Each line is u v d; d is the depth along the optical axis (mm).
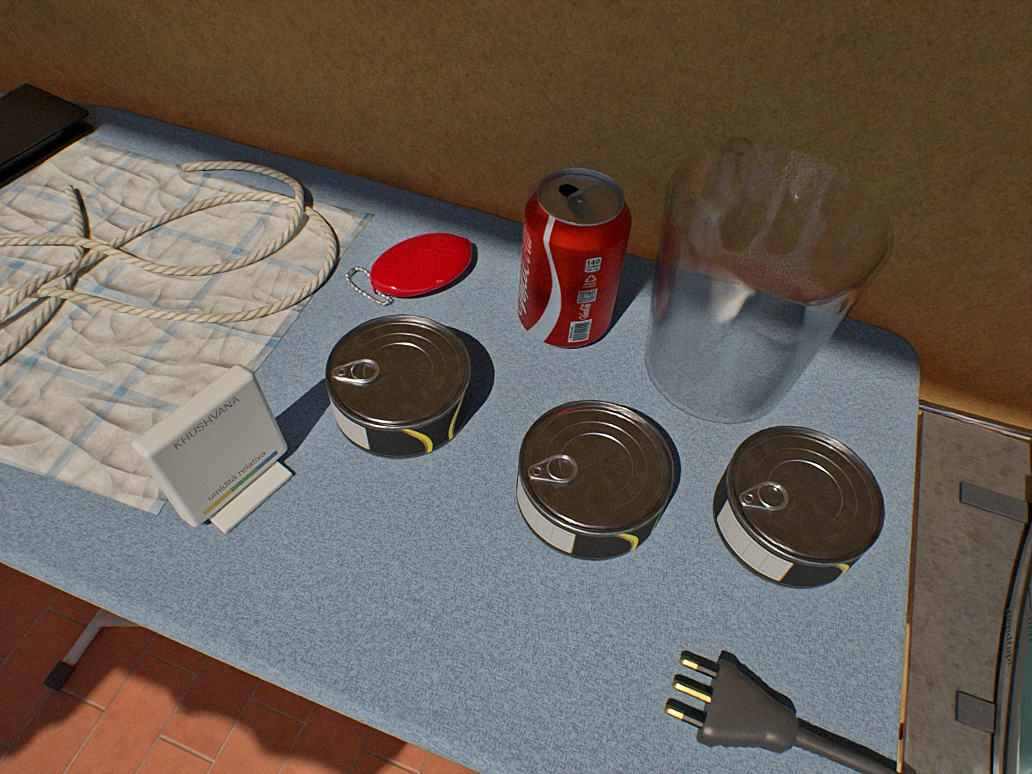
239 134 676
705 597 413
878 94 452
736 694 367
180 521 425
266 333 511
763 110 486
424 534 428
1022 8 391
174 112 684
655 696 380
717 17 452
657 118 517
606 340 523
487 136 580
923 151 467
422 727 366
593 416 441
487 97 554
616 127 534
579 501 407
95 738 1144
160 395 476
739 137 506
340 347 465
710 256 589
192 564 410
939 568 443
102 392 476
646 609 408
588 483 414
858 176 496
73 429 458
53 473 439
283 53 590
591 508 405
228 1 571
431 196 648
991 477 484
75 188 593
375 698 373
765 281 588
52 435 454
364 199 602
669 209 570
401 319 481
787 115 482
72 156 617
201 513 412
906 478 466
